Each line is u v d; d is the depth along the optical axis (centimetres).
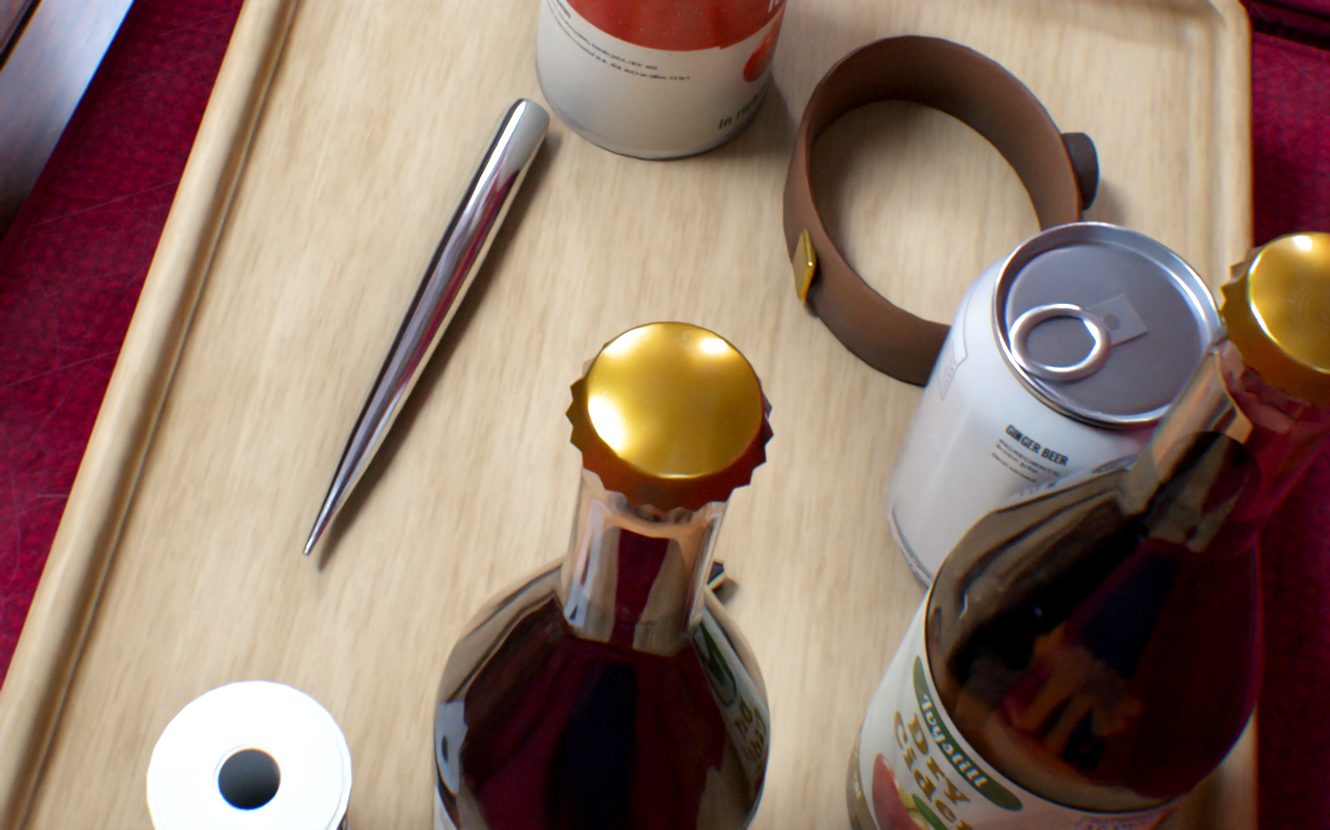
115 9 131.9
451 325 61.3
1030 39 68.9
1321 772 62.6
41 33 130.4
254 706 47.2
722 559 57.7
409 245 62.7
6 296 69.6
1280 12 82.0
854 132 66.2
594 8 60.3
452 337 61.0
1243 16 68.3
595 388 31.6
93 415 66.6
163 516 57.3
